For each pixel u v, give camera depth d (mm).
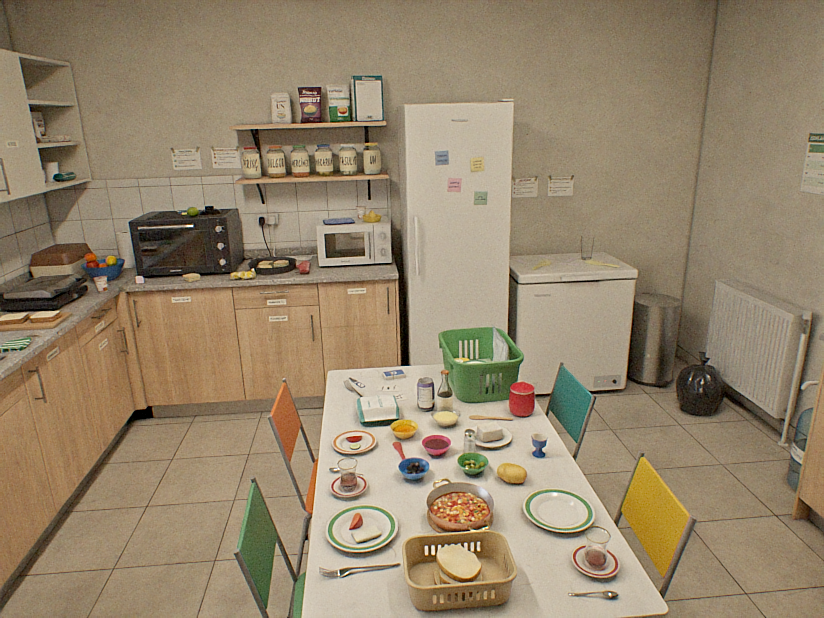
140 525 2749
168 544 2620
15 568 2327
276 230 3955
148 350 3537
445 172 3295
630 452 3227
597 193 4072
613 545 1473
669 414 3617
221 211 3677
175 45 3577
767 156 3380
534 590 1341
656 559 1570
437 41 3694
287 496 2932
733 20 3618
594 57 3801
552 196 4052
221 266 3541
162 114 3688
